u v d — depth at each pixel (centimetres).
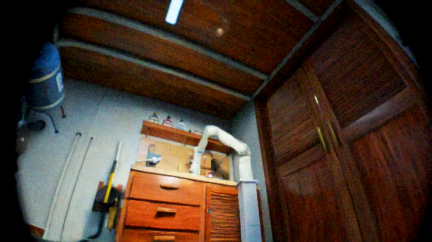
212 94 225.4
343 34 133.8
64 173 142.0
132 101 208.1
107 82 194.9
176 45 166.9
